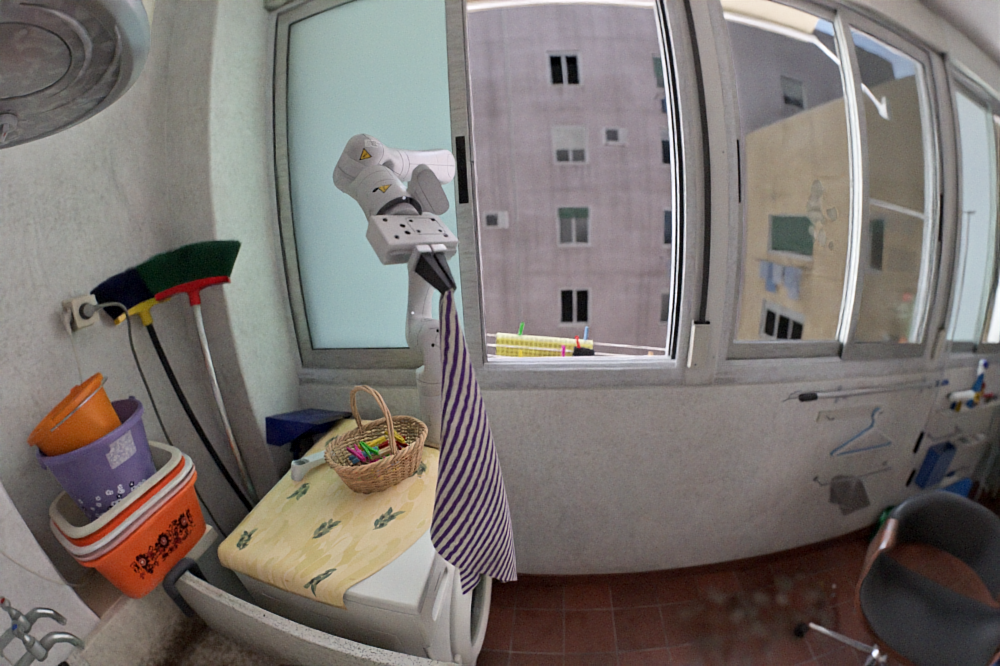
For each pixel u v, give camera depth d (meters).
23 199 0.295
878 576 0.523
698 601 1.084
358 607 0.499
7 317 0.297
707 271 0.841
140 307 0.654
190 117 0.650
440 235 0.438
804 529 1.083
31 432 0.347
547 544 1.232
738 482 1.043
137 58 0.181
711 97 0.698
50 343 0.414
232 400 0.926
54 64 0.100
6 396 0.291
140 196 0.639
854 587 0.837
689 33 0.641
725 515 1.097
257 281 0.941
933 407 0.807
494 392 1.047
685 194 0.802
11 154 0.231
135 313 0.640
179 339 0.835
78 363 0.477
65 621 0.198
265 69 0.802
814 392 0.875
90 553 0.322
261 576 0.509
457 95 0.804
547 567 1.279
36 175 0.313
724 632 0.915
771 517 1.079
